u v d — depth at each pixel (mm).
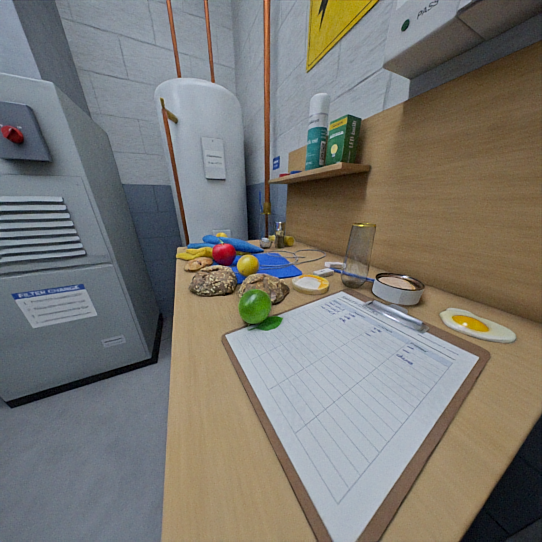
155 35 1119
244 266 446
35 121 673
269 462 143
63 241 831
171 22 956
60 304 909
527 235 300
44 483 738
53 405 1021
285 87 834
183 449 151
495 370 220
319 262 608
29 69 669
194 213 1110
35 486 731
